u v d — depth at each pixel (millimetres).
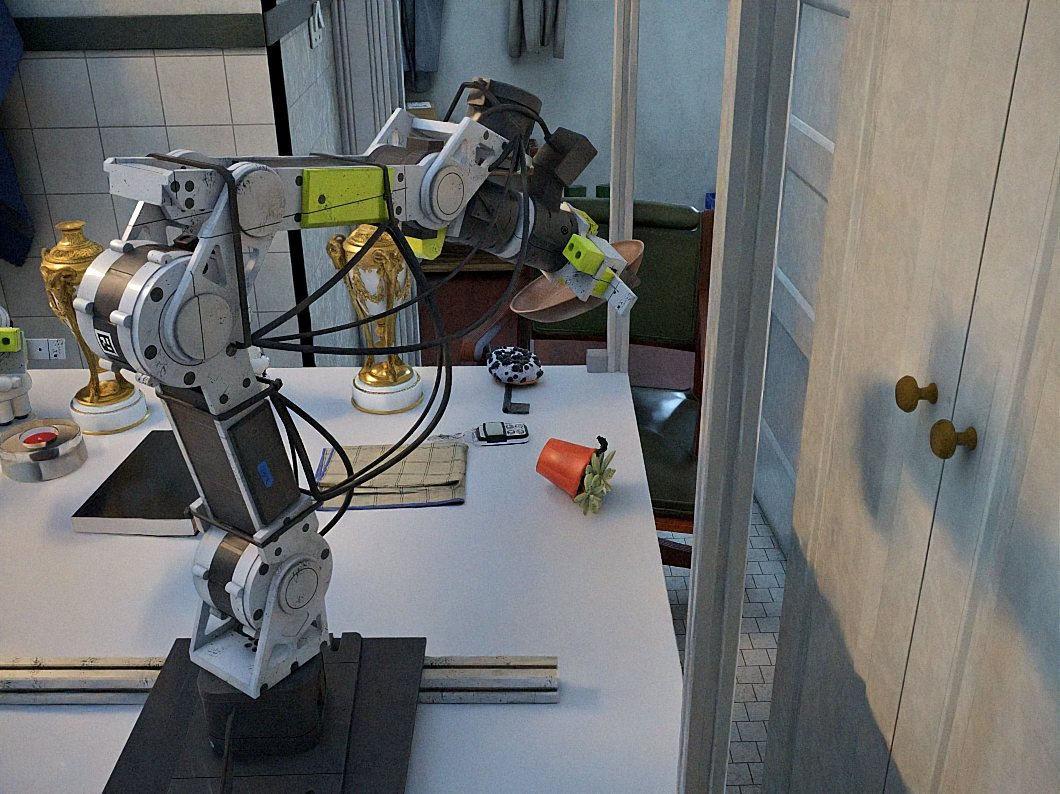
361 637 943
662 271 2208
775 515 2528
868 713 1169
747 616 2282
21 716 924
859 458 1185
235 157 717
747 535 644
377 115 2401
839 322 1250
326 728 841
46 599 1077
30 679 924
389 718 864
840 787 1290
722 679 693
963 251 900
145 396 1504
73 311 1332
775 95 529
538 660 936
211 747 820
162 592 1085
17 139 1718
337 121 2361
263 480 728
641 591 1075
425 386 1522
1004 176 823
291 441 755
